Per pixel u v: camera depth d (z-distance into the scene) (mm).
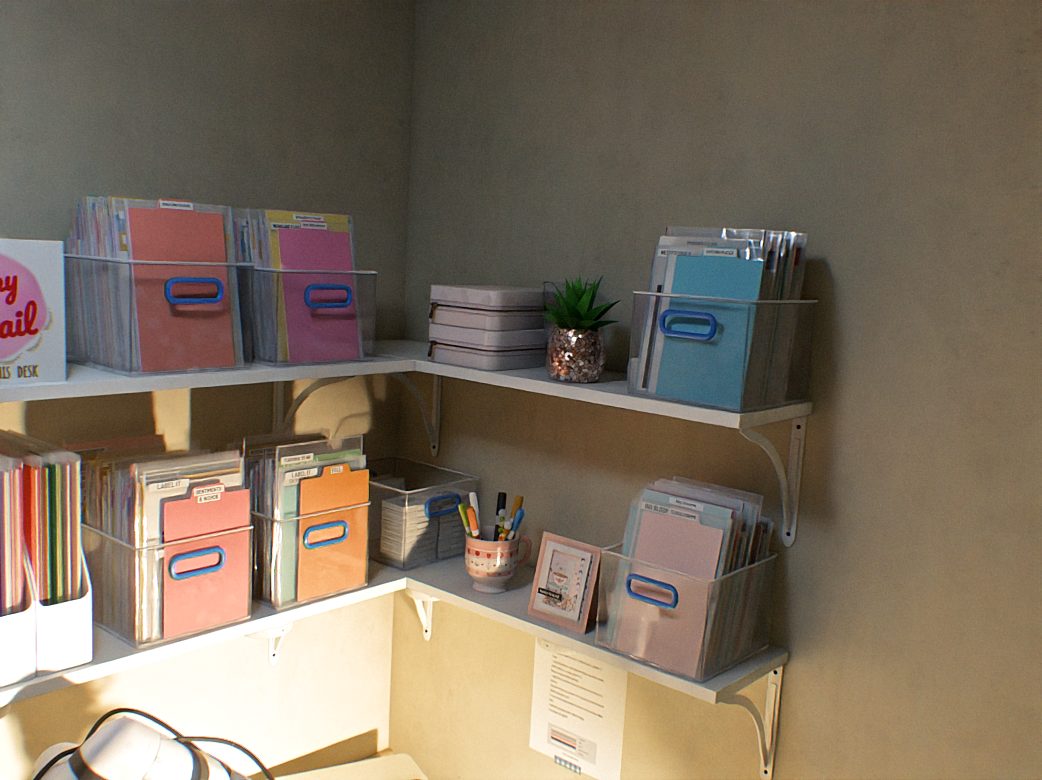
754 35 1559
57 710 1663
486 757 2060
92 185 1589
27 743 1633
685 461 1698
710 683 1458
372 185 2011
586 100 1775
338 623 2100
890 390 1463
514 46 1872
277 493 1629
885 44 1431
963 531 1411
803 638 1581
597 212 1778
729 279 1410
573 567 1647
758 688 1640
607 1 1731
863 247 1473
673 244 1482
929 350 1422
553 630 1625
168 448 1751
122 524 1473
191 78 1690
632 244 1735
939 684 1448
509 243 1916
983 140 1356
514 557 1774
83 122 1565
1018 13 1316
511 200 1905
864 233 1470
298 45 1838
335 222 1686
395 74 2017
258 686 1967
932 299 1415
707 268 1433
